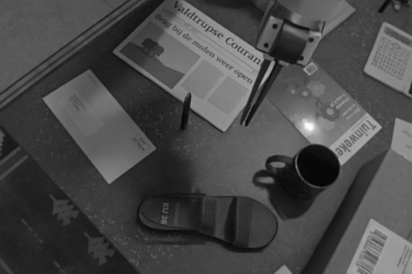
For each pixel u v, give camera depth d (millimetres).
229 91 828
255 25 909
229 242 704
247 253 714
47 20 1771
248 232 685
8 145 1532
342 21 930
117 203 724
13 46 1704
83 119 778
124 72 829
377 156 738
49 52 1711
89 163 747
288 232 736
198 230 696
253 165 779
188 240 712
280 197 760
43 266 1380
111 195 729
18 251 1390
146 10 894
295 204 758
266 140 803
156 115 799
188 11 895
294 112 831
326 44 909
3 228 1414
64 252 1406
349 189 772
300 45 438
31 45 1715
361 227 641
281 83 855
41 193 1476
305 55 463
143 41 853
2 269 1360
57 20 1776
